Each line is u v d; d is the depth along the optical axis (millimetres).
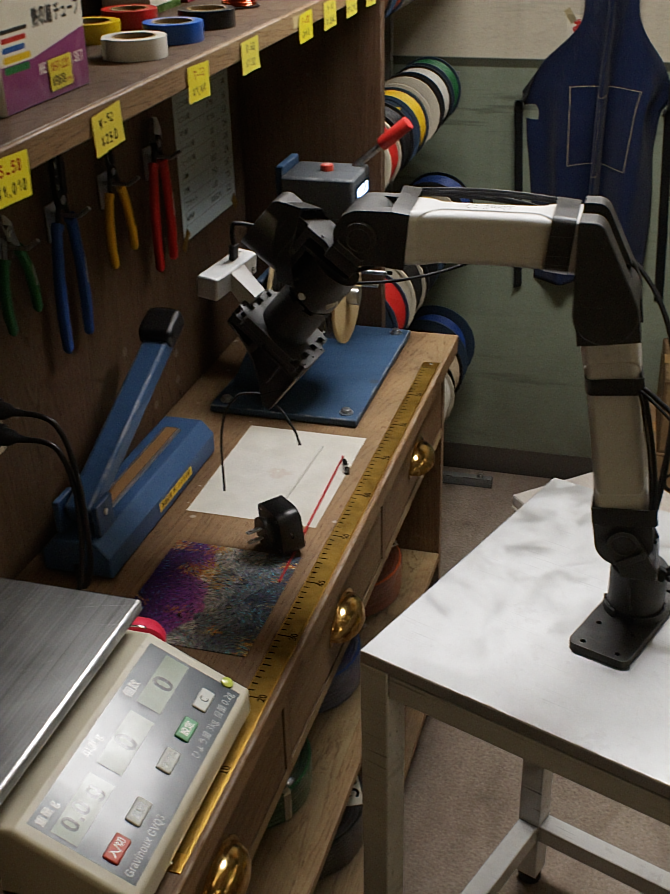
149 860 909
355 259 1162
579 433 3005
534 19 2571
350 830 1822
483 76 2659
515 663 1248
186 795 970
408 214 1138
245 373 1718
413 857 1972
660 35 2513
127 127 1463
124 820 927
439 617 1324
